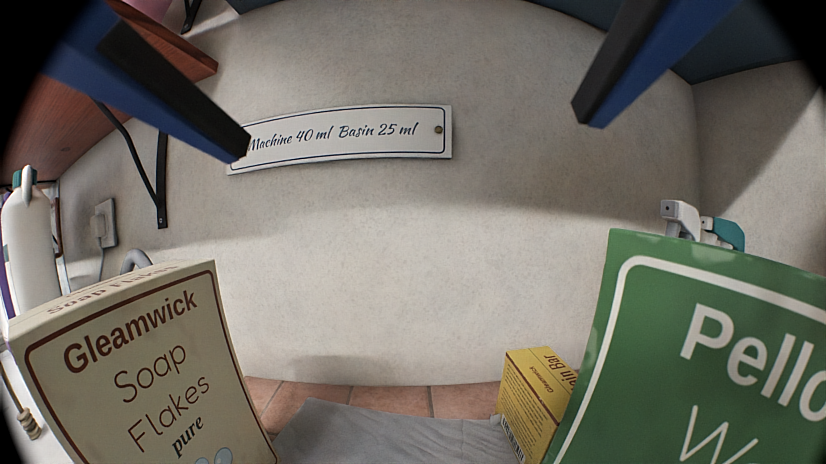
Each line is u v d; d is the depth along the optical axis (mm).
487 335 300
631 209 268
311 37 188
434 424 242
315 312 278
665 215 172
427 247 266
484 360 309
